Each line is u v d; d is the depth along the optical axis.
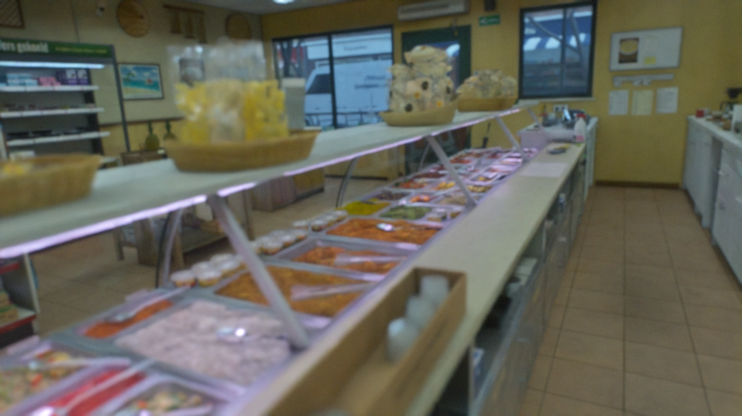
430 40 6.964
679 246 3.913
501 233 1.764
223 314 1.388
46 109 4.973
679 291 3.094
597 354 2.421
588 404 2.049
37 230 0.667
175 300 1.554
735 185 3.238
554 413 2.003
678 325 2.666
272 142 1.091
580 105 6.221
